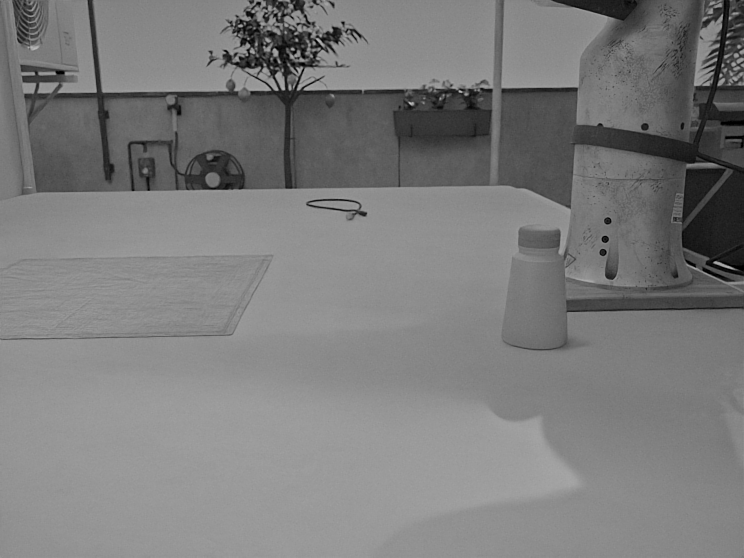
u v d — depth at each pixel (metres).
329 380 0.573
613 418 0.499
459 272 0.935
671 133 0.754
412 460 0.443
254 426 0.493
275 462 0.443
